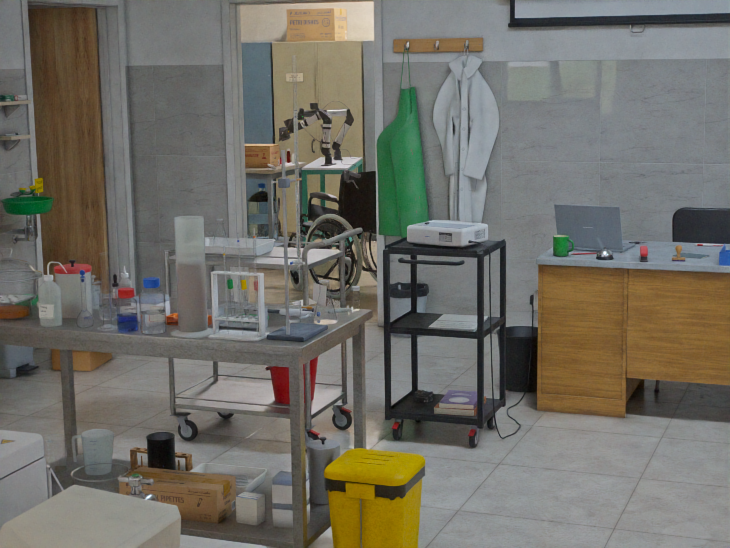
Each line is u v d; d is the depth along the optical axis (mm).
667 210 7544
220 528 4264
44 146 8833
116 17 8508
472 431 5724
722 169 7394
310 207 9409
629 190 7604
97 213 8762
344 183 9141
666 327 6025
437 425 6096
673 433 5912
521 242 7892
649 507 4966
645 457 5572
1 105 7222
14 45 7500
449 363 7300
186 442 5889
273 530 4238
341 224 9122
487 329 5695
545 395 6292
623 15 7410
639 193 7586
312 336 4115
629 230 7643
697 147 7423
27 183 7681
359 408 4567
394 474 4130
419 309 7960
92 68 8587
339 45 11866
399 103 7953
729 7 7196
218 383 6213
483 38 7764
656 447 5709
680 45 7362
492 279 7998
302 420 4064
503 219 7909
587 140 7643
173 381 5857
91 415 6355
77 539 1938
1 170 7443
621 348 6124
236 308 4605
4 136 7383
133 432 6058
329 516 4358
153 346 4206
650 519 4839
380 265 8238
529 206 7836
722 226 6825
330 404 5851
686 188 7484
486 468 5458
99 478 4787
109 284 8866
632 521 4822
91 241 8818
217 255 5779
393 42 7953
